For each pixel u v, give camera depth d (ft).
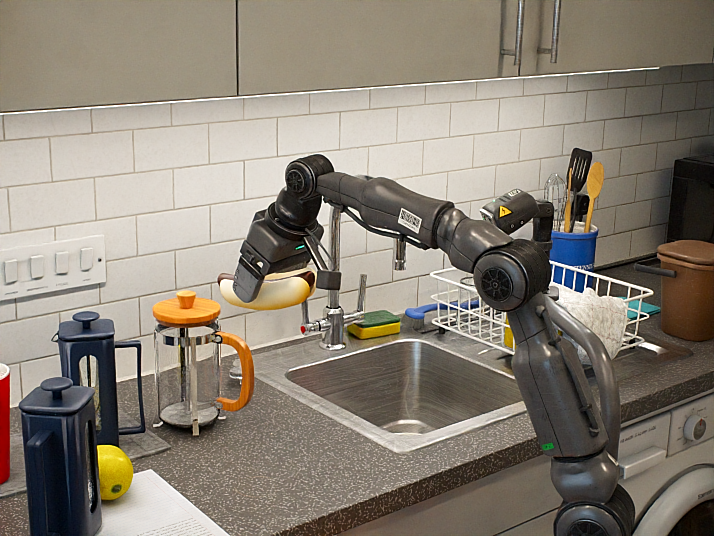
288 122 6.706
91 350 5.159
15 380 5.939
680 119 9.306
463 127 7.676
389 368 7.103
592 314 6.421
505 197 5.302
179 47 4.927
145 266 6.295
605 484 3.912
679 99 9.231
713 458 7.275
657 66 7.203
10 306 5.823
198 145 6.336
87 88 4.691
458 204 7.820
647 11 7.003
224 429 5.728
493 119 7.850
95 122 5.893
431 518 5.534
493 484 5.793
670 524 6.810
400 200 4.123
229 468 5.289
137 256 6.246
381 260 7.466
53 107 4.613
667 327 7.346
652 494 6.887
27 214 5.766
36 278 5.850
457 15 5.963
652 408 6.370
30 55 4.499
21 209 5.739
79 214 5.957
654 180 9.267
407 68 5.820
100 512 4.655
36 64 4.524
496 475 5.792
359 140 7.099
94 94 4.718
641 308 7.811
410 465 5.362
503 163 8.023
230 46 5.095
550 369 3.878
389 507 5.121
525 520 6.048
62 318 6.034
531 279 3.846
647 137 9.067
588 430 3.897
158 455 5.412
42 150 5.739
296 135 6.767
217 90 5.105
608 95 8.617
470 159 7.794
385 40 5.680
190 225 6.425
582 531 3.935
